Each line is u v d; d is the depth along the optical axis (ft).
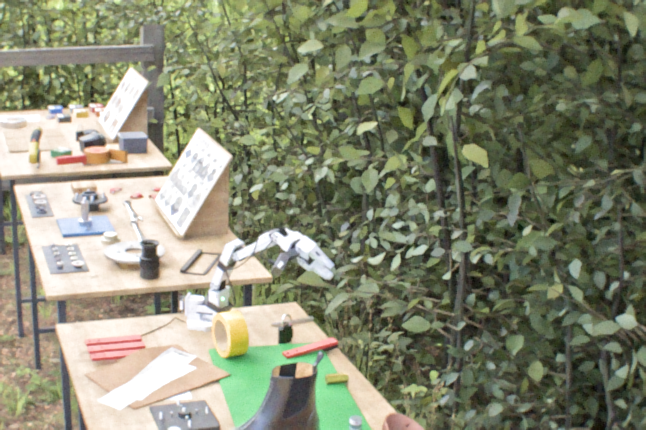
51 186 13.024
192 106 18.523
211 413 7.373
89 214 11.948
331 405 7.624
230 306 8.903
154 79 18.679
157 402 7.576
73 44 19.778
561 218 8.865
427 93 10.970
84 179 18.647
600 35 8.686
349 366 8.317
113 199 12.568
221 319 8.274
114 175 18.034
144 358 8.167
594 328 7.336
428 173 11.059
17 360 13.720
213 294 8.786
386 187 10.482
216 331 8.440
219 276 8.711
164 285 9.878
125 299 15.783
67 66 19.596
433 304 12.101
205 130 15.244
